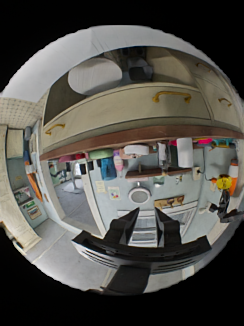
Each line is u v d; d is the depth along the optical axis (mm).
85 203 2305
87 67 185
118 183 689
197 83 104
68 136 233
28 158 1074
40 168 980
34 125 954
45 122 283
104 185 724
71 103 463
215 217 210
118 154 572
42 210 1240
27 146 1122
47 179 1076
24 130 884
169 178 586
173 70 168
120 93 178
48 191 1042
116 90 179
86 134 216
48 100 264
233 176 117
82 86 310
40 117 865
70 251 599
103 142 186
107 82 326
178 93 116
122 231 70
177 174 448
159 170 530
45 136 269
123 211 703
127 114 184
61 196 2727
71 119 223
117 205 725
